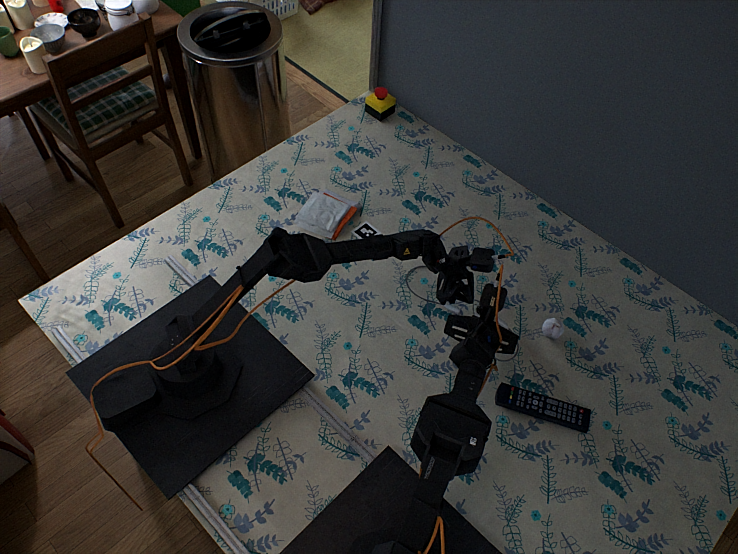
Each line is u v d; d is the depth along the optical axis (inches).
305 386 52.29
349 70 131.51
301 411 51.79
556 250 63.72
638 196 58.75
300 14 143.19
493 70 62.54
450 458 32.50
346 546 44.70
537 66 58.46
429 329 57.24
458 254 52.08
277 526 46.25
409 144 72.17
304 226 63.69
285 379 52.32
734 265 55.63
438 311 58.48
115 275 59.00
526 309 59.14
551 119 60.87
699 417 53.36
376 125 73.86
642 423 52.75
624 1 49.03
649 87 51.67
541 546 46.39
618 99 54.37
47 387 85.27
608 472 50.04
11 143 113.16
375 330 56.87
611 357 56.47
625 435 52.02
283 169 68.65
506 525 47.16
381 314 57.94
